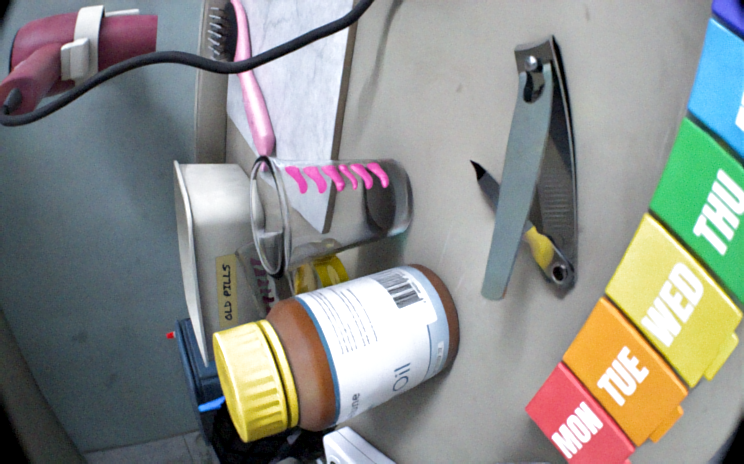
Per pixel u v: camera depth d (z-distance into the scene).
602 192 0.113
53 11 0.286
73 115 0.370
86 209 0.434
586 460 0.096
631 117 0.099
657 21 0.083
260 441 0.292
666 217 0.074
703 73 0.059
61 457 0.442
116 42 0.294
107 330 0.531
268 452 0.315
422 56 0.179
